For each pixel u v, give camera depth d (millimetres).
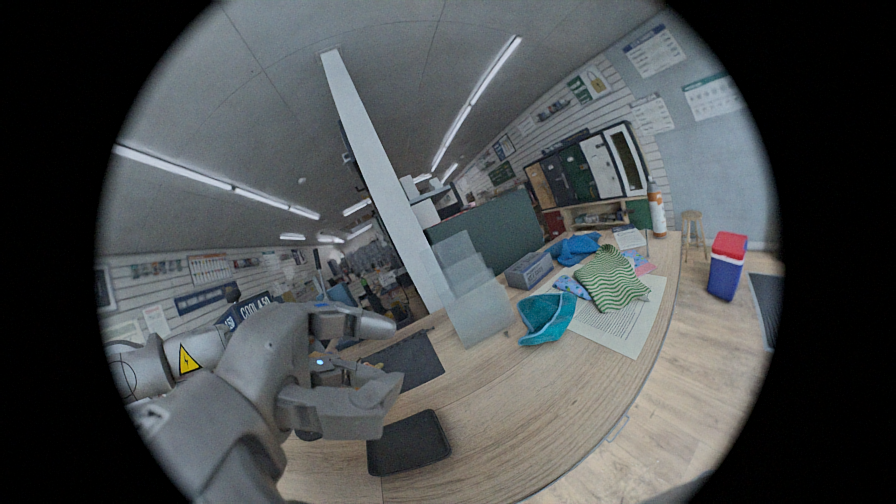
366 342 689
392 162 2652
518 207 760
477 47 685
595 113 1101
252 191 1080
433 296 622
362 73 702
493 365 261
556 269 441
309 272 4071
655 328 109
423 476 104
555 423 115
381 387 91
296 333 79
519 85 1344
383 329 145
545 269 440
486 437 141
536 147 2430
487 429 153
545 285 401
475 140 3066
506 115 2219
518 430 133
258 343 51
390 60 674
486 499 57
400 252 584
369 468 110
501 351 283
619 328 166
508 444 120
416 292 1020
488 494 63
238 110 286
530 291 416
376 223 2072
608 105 850
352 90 465
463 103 1630
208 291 834
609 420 72
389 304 641
